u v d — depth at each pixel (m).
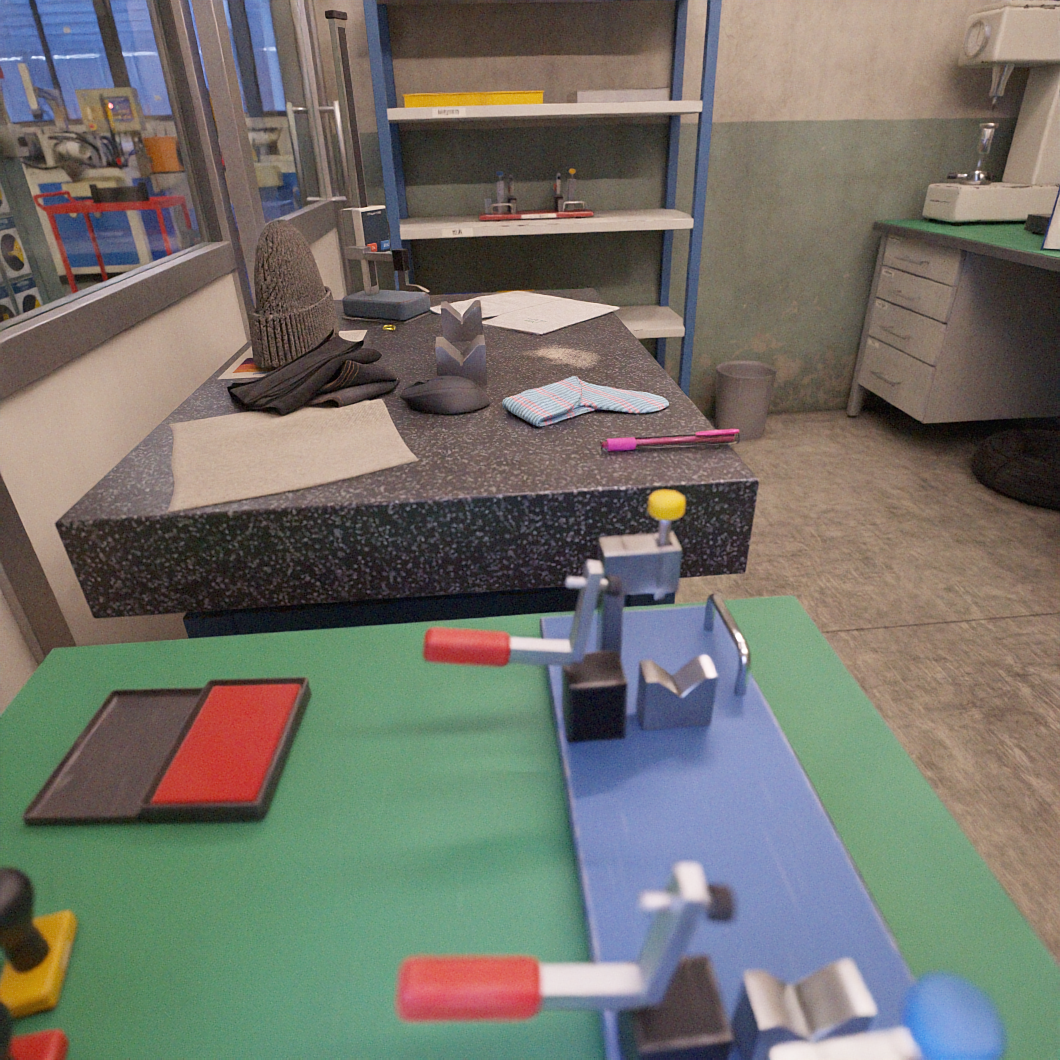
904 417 3.027
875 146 2.602
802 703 0.477
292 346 0.925
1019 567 1.976
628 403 0.760
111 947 0.341
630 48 2.384
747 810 0.380
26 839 0.397
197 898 0.363
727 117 2.514
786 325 2.914
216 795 0.405
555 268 2.723
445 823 0.401
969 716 1.480
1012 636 1.709
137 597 0.609
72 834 0.399
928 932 0.337
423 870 0.375
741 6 2.350
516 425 0.732
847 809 0.401
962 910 0.346
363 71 2.351
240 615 0.690
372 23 1.959
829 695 0.483
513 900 0.359
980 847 1.208
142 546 0.585
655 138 2.528
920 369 2.516
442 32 2.316
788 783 0.394
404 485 0.612
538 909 0.354
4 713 0.487
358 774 0.434
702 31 2.377
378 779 0.430
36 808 0.411
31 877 0.375
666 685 0.418
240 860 0.383
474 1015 0.233
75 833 0.400
